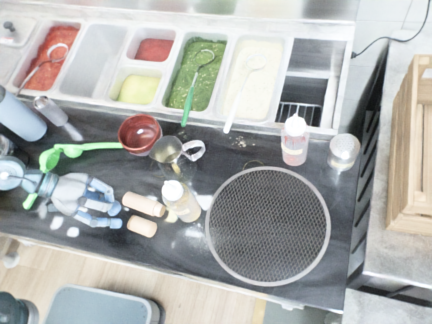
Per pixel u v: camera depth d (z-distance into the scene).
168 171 0.996
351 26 1.100
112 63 1.441
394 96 1.026
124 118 1.187
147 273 1.860
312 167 1.014
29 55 1.329
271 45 1.206
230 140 1.091
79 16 1.358
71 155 1.119
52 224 1.076
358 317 0.861
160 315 1.663
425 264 0.846
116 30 1.334
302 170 1.015
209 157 1.079
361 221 1.278
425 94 0.955
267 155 1.051
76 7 1.320
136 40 1.296
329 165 1.005
